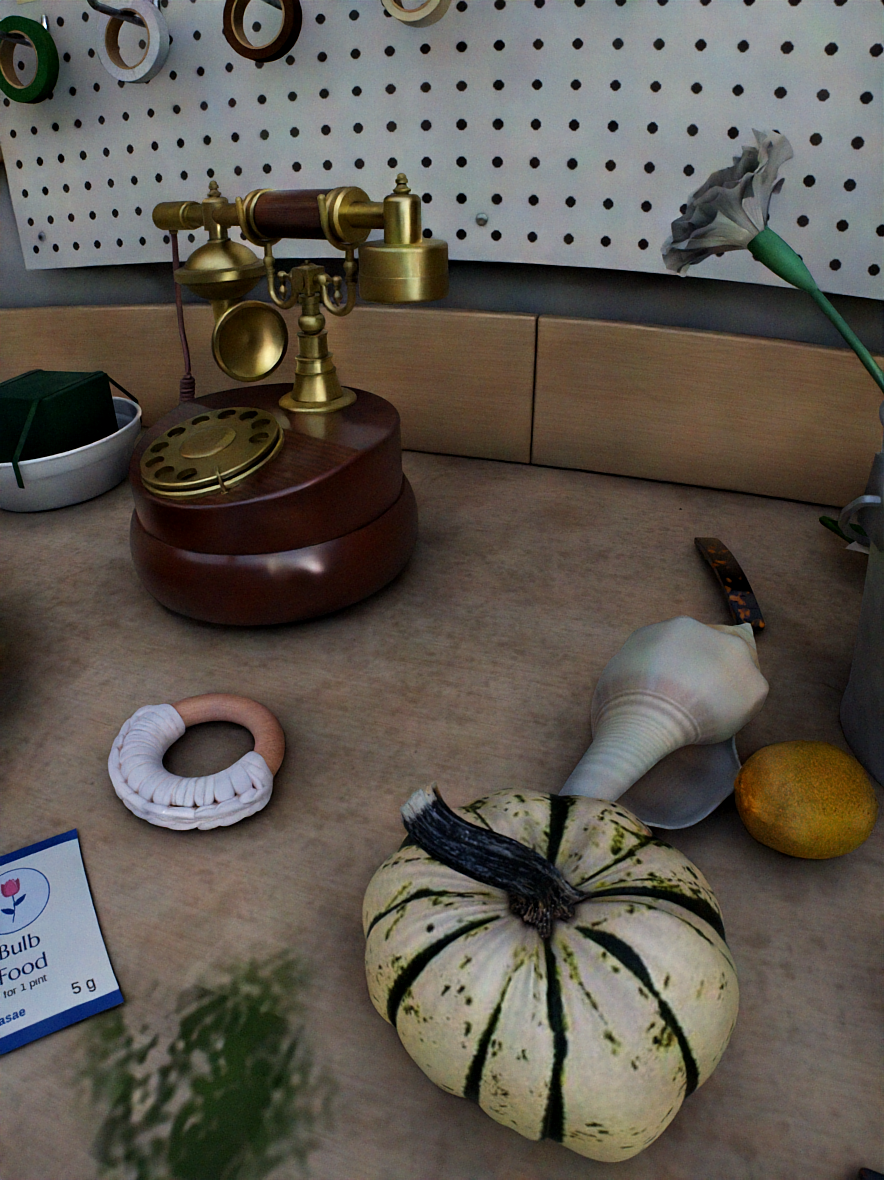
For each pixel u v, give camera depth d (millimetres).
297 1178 177
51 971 223
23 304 675
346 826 286
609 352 516
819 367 473
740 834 277
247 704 323
